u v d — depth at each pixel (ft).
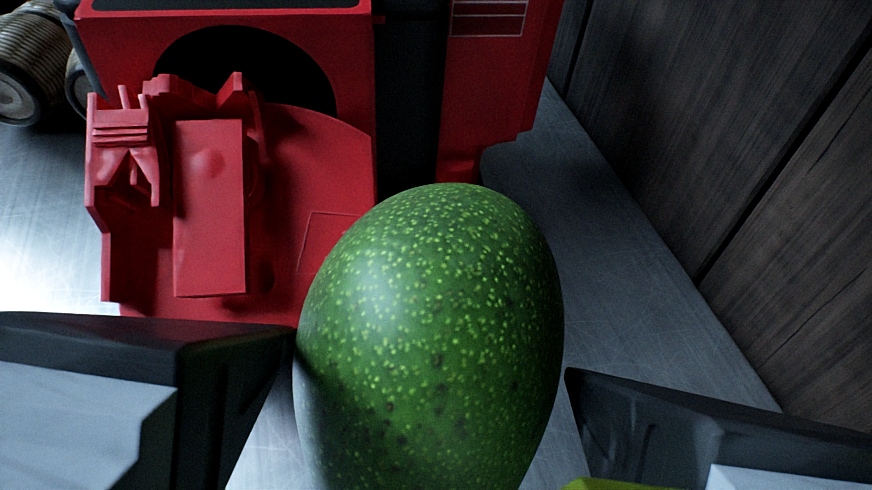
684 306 1.014
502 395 0.309
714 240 1.001
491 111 0.924
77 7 0.660
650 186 1.158
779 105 0.820
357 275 0.325
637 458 0.262
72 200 1.102
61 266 0.996
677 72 1.020
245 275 0.629
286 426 0.829
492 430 0.309
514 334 0.314
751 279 0.929
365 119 0.752
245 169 0.667
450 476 0.308
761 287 0.911
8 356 0.199
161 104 0.662
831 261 0.778
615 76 1.212
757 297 0.922
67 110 1.286
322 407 0.321
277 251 0.696
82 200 1.104
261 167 0.748
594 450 0.319
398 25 0.727
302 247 0.698
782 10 0.787
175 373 0.200
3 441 0.173
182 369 0.202
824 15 0.728
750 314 0.944
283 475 0.783
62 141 1.215
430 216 0.338
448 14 0.744
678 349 0.954
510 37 0.823
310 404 0.329
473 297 0.308
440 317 0.303
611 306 1.006
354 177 0.723
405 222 0.338
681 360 0.940
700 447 0.211
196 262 0.622
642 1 1.081
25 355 0.199
